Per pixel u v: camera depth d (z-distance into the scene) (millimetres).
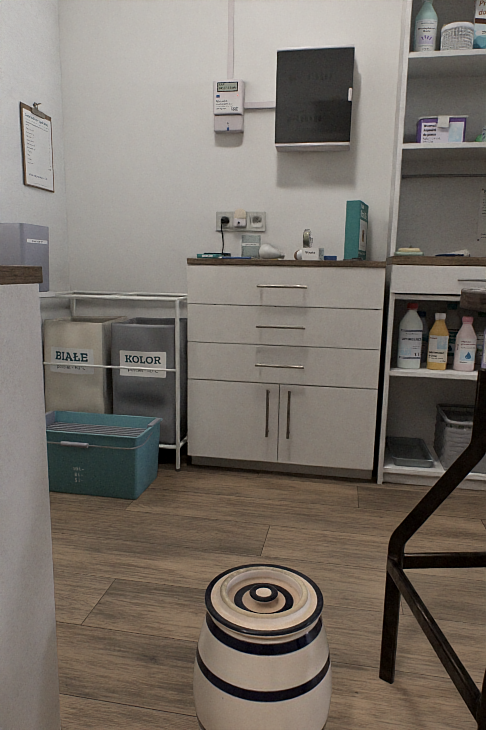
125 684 1080
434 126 2024
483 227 2198
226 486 2075
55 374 2269
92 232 2513
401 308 2314
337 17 2171
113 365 2225
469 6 2074
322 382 2076
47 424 2130
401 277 1957
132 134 2401
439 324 2052
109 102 2395
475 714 705
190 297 2112
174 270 2474
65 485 1976
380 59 2169
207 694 854
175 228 2439
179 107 2344
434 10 2009
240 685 819
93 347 2215
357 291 1993
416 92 2159
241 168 2341
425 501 994
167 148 2384
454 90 2133
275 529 1738
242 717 819
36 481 799
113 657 1154
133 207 2458
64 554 1563
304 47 2115
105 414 2161
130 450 1895
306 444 2130
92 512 1833
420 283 1949
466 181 2182
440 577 1482
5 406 716
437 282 1938
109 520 1778
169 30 2296
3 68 2018
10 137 2080
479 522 1815
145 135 2391
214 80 2244
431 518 1837
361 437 2086
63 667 1122
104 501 1921
